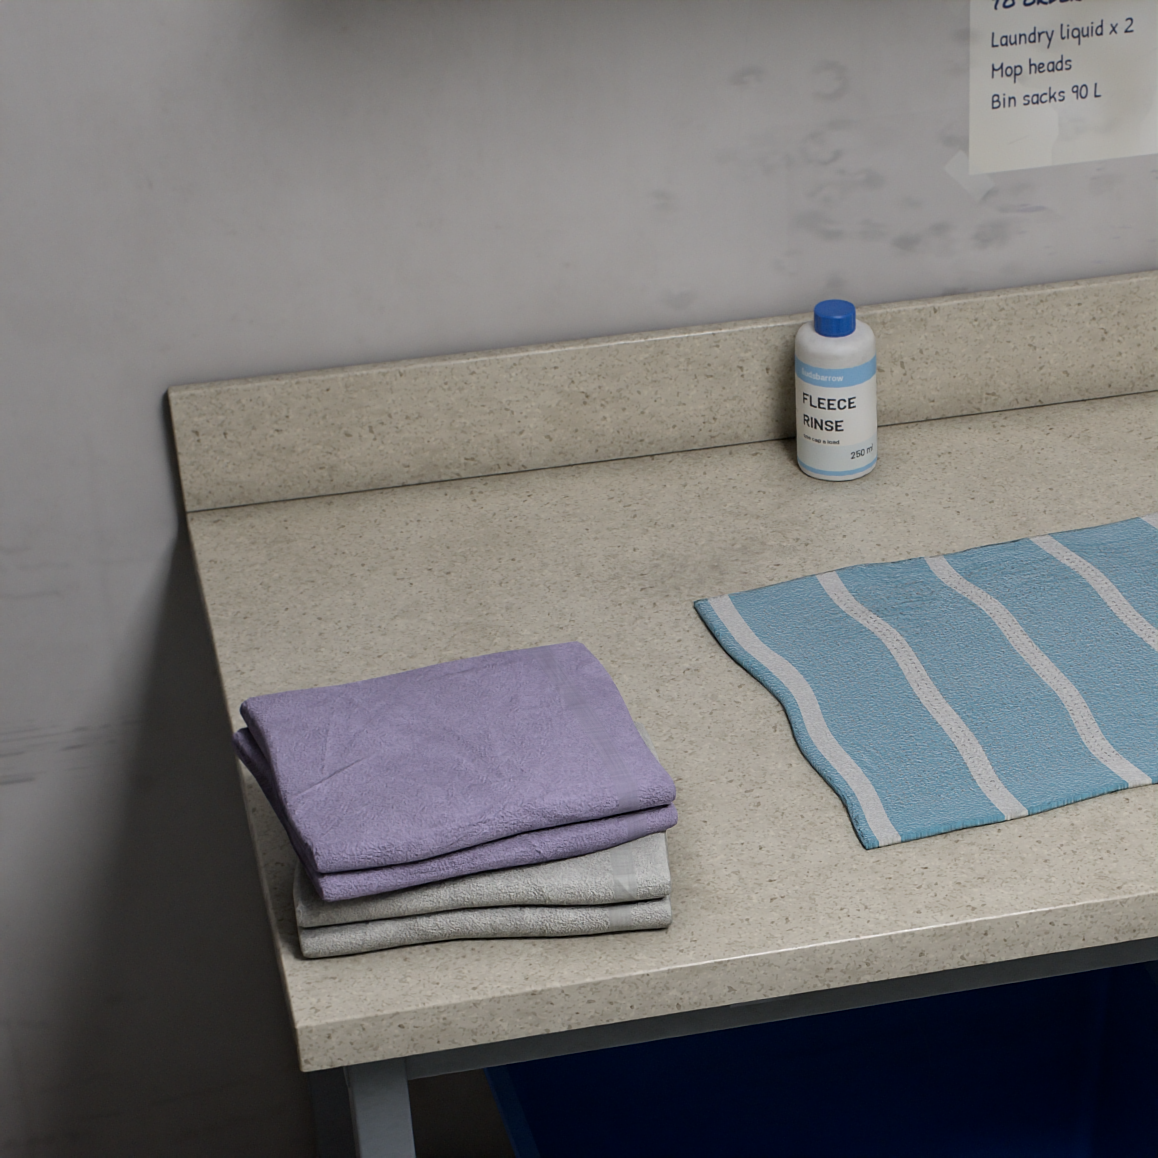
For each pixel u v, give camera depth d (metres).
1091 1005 2.953
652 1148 2.888
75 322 2.577
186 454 2.637
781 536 2.630
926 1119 2.958
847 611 2.529
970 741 2.382
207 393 2.613
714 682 2.456
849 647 2.487
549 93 2.568
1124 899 2.236
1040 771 2.350
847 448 2.683
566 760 2.201
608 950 2.191
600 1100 2.850
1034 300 2.744
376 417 2.659
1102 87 2.677
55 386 2.601
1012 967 2.302
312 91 2.523
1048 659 2.470
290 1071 3.007
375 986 2.162
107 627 2.723
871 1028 2.898
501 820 2.159
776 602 2.538
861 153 2.657
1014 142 2.683
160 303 2.585
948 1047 2.930
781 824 2.307
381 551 2.615
